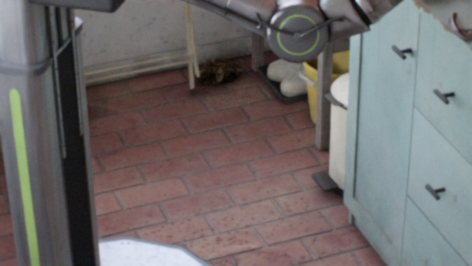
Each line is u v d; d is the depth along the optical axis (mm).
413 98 2886
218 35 4270
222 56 4311
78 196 2625
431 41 2738
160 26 4166
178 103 4066
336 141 3523
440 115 2769
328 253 3365
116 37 4124
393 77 2986
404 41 2887
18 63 2353
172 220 3508
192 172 3718
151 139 3877
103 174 3710
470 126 2643
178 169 3730
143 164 3756
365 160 3254
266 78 4155
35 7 2292
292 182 3663
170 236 3441
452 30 2620
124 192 3628
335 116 3490
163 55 4220
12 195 2520
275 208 3551
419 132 2891
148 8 4114
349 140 3310
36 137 2419
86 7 2145
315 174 3617
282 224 3482
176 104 4061
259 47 4194
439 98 2676
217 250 3382
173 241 3421
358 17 1991
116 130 3927
